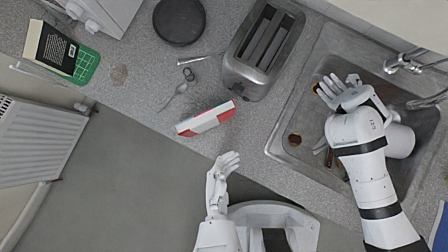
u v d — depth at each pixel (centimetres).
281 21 71.8
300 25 68.4
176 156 175.3
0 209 144.1
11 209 151.5
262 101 86.0
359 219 82.6
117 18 79.2
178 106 86.1
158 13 87.2
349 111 59.4
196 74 87.0
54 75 87.3
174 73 87.0
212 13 88.7
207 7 88.9
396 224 51.3
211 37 88.0
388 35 82.2
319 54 87.0
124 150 175.8
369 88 56.6
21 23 88.9
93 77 87.1
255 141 84.9
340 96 67.3
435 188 83.3
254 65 67.5
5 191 139.9
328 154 99.9
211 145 84.9
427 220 82.5
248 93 76.5
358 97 56.5
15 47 88.2
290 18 69.9
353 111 58.4
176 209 172.3
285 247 109.4
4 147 111.8
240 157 84.5
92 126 177.3
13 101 105.0
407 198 82.8
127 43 88.0
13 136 113.7
